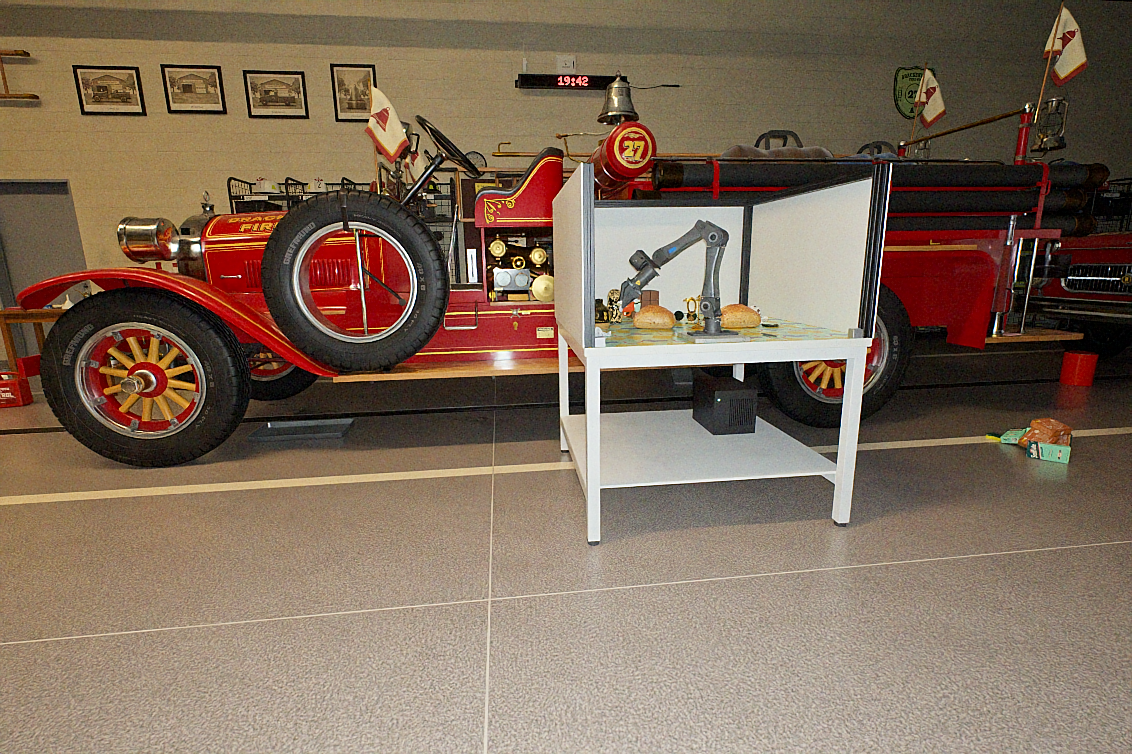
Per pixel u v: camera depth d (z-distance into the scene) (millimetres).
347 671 1490
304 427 3749
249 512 2468
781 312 2738
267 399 4522
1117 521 2245
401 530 2276
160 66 5796
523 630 1644
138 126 5908
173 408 4331
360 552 2107
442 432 3591
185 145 6002
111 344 2923
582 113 6447
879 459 2977
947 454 3033
